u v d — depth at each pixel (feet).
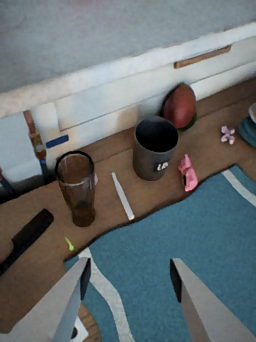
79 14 0.848
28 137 1.933
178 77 2.466
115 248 1.887
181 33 0.808
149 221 2.021
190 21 0.859
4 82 0.622
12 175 2.243
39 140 1.828
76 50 0.720
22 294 1.690
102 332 1.572
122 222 2.028
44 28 0.783
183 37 0.793
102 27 0.804
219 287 1.767
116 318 1.622
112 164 2.353
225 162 2.436
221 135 2.641
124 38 0.771
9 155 1.963
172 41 0.776
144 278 1.778
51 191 2.156
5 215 2.008
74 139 2.332
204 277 1.800
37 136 1.787
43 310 0.373
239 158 2.474
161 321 1.630
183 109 2.399
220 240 1.966
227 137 2.583
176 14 0.884
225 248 1.931
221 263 1.864
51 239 1.918
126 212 2.045
